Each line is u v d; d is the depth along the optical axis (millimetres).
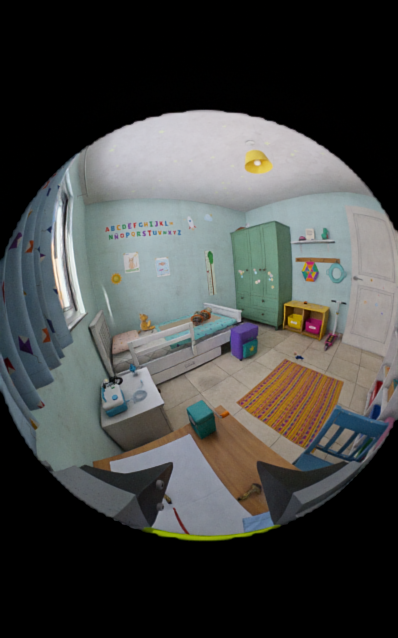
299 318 2366
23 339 119
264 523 92
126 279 1825
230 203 2172
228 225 2492
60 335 293
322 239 1571
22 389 84
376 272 980
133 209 1572
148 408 655
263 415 1016
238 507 170
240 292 2856
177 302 2346
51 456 115
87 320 1051
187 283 2358
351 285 1371
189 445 370
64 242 746
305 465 359
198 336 1643
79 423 371
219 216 2336
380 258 848
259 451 321
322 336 1938
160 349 1471
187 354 1624
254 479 243
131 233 1676
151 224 1784
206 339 1770
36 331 171
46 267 231
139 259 1849
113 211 1432
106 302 1745
